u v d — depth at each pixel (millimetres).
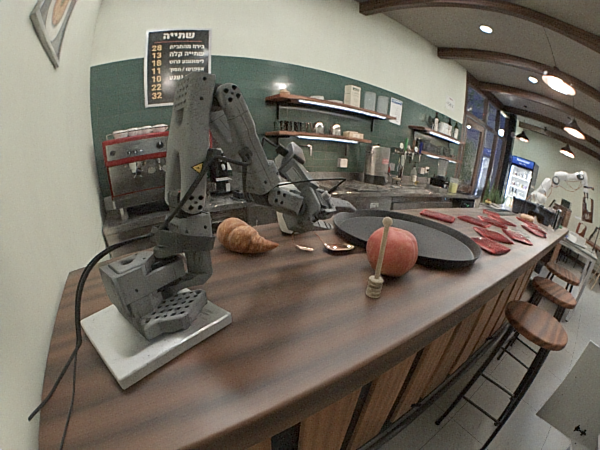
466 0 626
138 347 247
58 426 179
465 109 2921
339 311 331
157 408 208
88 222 837
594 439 834
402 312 334
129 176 1349
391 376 845
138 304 249
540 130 3609
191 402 216
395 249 364
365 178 2522
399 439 1283
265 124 1884
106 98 1174
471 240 568
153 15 902
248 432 212
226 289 368
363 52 1809
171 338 260
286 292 364
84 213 777
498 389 1521
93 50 872
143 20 897
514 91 2298
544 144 4012
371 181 2485
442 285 402
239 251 466
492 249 562
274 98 1666
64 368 213
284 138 2037
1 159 169
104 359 231
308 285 382
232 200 1611
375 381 807
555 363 1694
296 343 281
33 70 171
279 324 307
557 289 1148
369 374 281
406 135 2678
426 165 3141
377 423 1074
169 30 1056
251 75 1577
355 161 2543
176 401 216
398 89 2244
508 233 754
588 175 3255
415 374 1029
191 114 194
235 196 1648
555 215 1216
